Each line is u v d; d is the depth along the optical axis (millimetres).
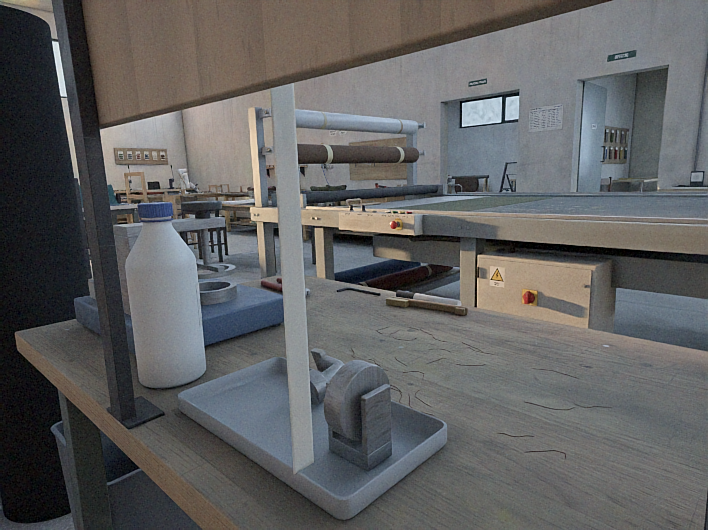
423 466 403
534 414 483
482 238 2179
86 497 849
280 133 311
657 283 1845
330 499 343
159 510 1048
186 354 571
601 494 364
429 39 191
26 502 1569
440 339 704
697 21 4781
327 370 522
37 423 1528
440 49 6774
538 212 2343
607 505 353
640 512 345
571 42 5584
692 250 1561
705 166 4903
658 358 613
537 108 5958
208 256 780
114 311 472
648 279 1863
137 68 372
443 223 2206
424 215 2274
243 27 271
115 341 476
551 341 683
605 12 5306
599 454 414
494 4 169
